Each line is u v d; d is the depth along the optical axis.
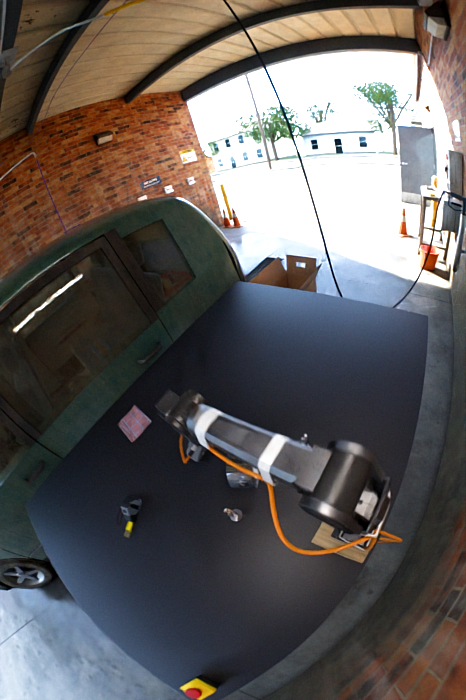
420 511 0.834
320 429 0.653
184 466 0.670
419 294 2.075
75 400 0.926
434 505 0.756
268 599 0.333
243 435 0.295
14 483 0.675
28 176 2.188
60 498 0.627
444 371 1.397
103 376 1.023
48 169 2.393
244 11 0.809
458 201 1.572
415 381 0.656
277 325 1.050
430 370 1.453
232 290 1.378
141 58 1.547
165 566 0.437
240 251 3.972
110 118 2.736
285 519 0.490
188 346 1.102
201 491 0.599
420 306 1.952
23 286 0.749
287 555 0.417
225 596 0.356
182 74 2.552
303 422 0.686
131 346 1.115
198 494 0.593
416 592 0.329
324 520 0.198
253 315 1.148
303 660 0.313
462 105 0.594
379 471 0.217
